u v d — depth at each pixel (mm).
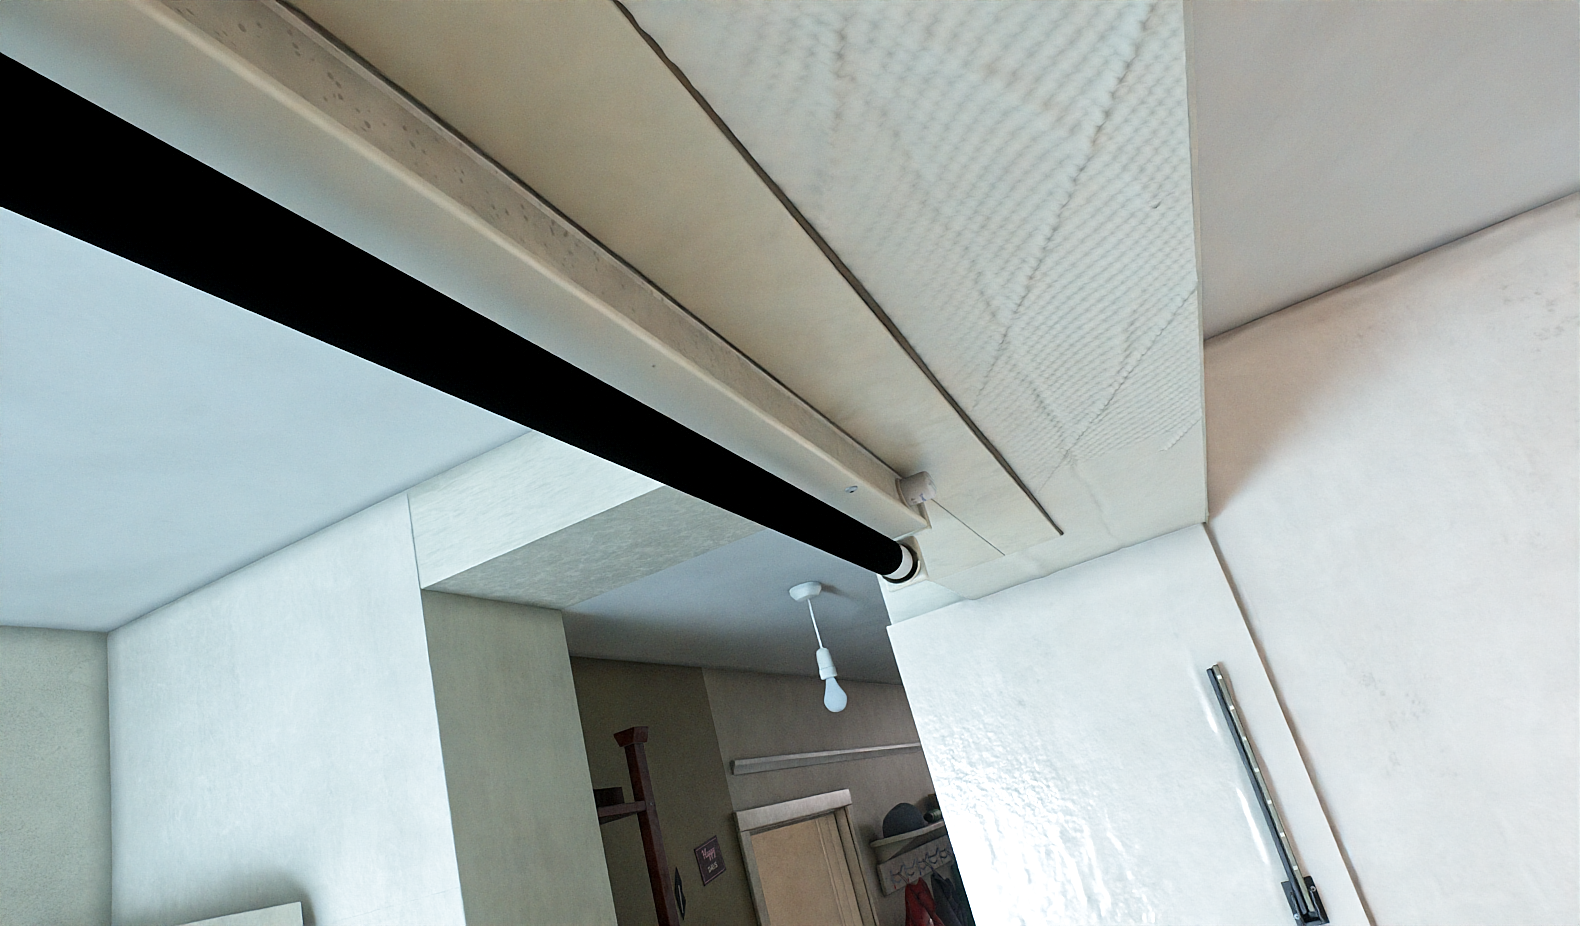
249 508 1729
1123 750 1194
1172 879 1142
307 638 1844
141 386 1306
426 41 260
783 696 3762
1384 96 842
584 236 356
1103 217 450
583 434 354
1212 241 1019
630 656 2771
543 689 1976
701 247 381
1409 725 1097
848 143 351
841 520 586
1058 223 444
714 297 417
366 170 254
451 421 1623
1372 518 1155
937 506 817
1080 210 440
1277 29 720
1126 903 1157
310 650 1835
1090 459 824
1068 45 333
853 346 495
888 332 493
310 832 1741
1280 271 1136
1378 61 791
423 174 275
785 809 3374
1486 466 1116
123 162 198
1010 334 546
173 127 224
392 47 259
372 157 251
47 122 185
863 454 644
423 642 1726
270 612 1901
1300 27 724
